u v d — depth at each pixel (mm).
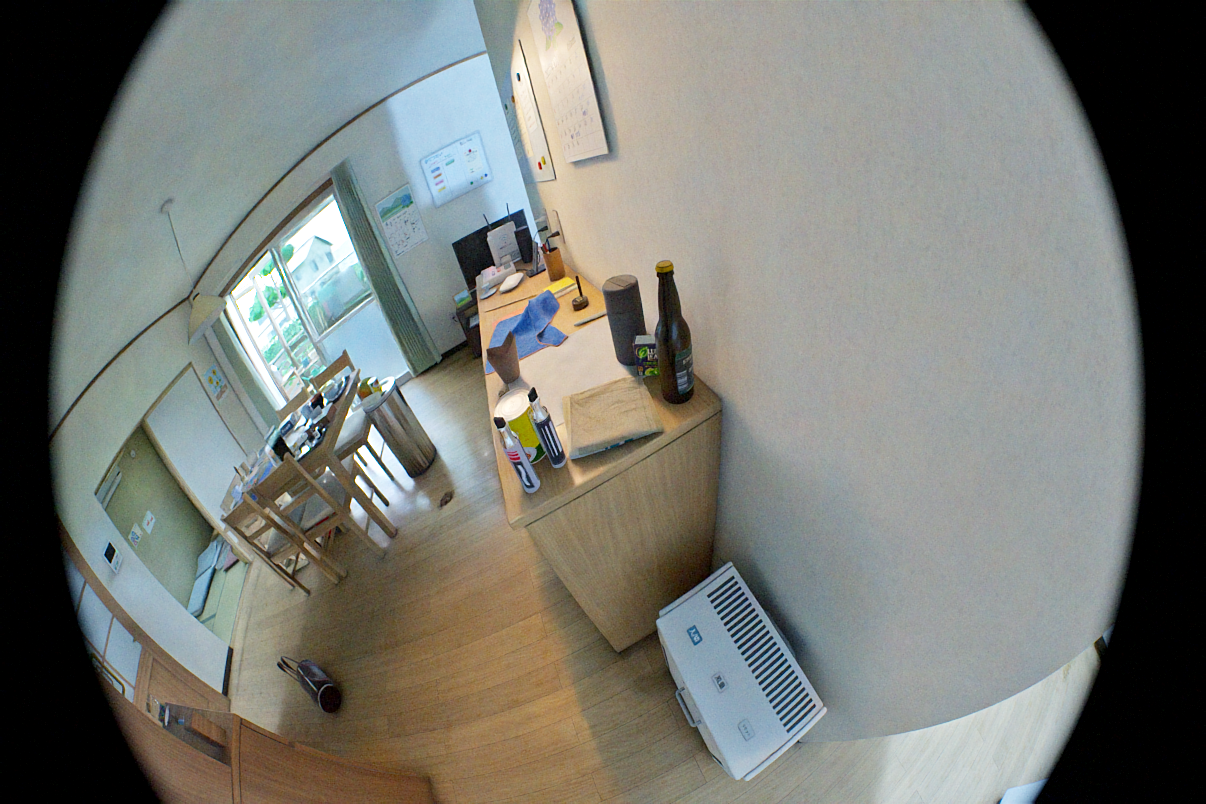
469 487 1898
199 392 1550
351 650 1204
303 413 1538
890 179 146
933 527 188
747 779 332
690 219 448
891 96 106
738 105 256
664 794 658
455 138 2350
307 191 1876
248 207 1479
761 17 161
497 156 2602
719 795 603
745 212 334
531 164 1230
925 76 69
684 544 792
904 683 219
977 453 130
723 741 400
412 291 2888
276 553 1334
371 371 3088
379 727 903
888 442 239
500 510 1715
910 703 200
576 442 554
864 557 304
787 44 160
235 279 1738
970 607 128
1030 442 71
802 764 569
